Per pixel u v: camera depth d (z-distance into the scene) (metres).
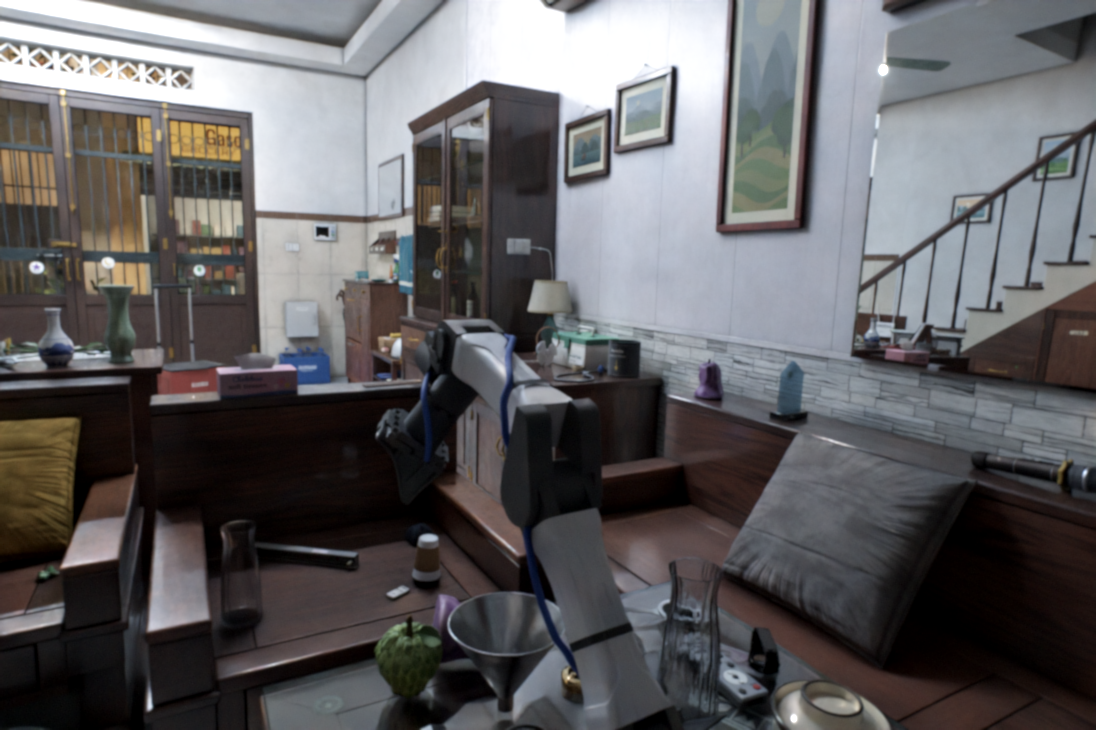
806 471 1.500
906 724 1.085
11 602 1.396
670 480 2.097
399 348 4.737
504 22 3.556
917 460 1.452
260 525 1.731
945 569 1.383
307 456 1.765
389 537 1.778
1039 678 1.223
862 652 1.264
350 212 6.261
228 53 5.542
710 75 2.224
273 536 1.751
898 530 1.289
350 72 6.018
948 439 1.582
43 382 1.795
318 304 6.239
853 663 1.251
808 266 1.917
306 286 6.163
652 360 2.577
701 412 2.020
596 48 2.807
